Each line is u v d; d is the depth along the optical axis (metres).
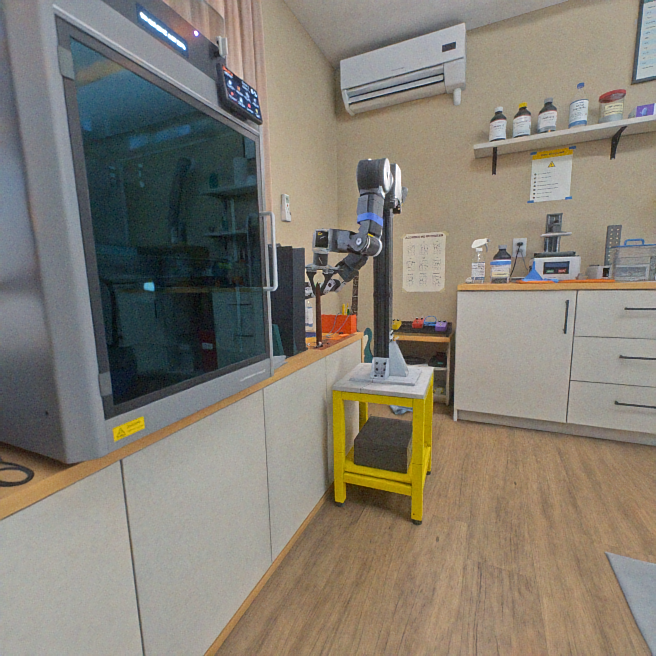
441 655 0.794
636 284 1.607
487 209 2.339
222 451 0.810
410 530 1.188
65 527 0.508
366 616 0.890
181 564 0.711
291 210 2.133
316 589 0.971
